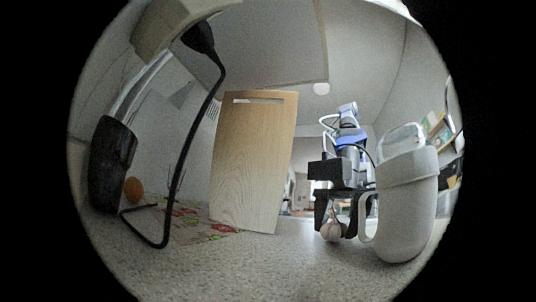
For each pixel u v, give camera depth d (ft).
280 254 0.397
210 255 0.295
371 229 0.545
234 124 0.914
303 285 0.174
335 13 2.210
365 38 2.659
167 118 1.156
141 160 0.836
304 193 28.482
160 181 1.041
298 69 1.139
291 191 24.648
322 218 0.653
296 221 1.154
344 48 3.694
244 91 0.988
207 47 0.269
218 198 0.785
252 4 0.511
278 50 0.959
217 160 0.857
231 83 1.445
